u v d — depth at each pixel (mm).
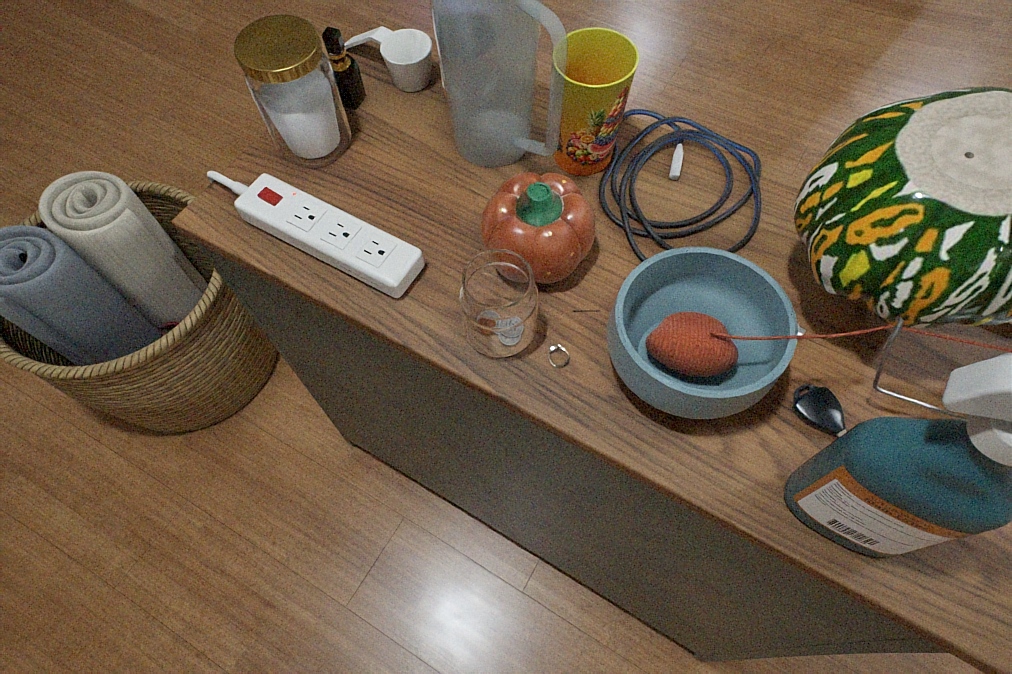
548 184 610
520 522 1042
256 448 1374
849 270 499
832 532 507
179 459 1369
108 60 1948
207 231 689
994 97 486
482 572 1241
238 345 1254
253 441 1381
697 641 1030
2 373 1478
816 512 498
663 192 693
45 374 1075
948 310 478
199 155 1767
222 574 1259
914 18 1906
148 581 1258
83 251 1139
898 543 467
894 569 512
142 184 1251
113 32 2003
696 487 545
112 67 1934
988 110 482
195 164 1752
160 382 1159
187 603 1237
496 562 1249
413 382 718
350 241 639
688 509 570
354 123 755
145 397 1180
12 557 1291
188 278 1310
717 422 571
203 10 2044
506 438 699
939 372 586
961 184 457
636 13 1975
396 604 1221
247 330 1271
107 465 1369
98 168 1754
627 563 863
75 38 1992
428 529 1282
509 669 1165
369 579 1243
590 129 642
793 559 520
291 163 730
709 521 565
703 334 543
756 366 565
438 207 695
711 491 543
